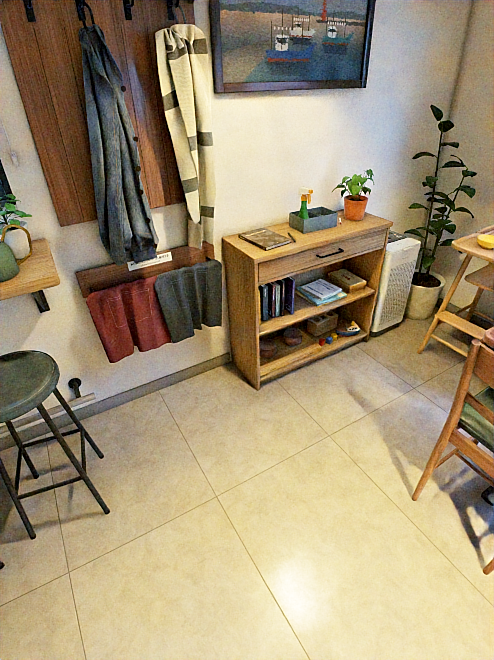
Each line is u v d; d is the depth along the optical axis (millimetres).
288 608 1164
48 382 1136
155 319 1679
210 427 1802
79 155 1277
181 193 1534
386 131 1938
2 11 986
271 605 1173
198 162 1463
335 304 1989
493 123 1919
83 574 1264
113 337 1616
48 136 1202
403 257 2066
